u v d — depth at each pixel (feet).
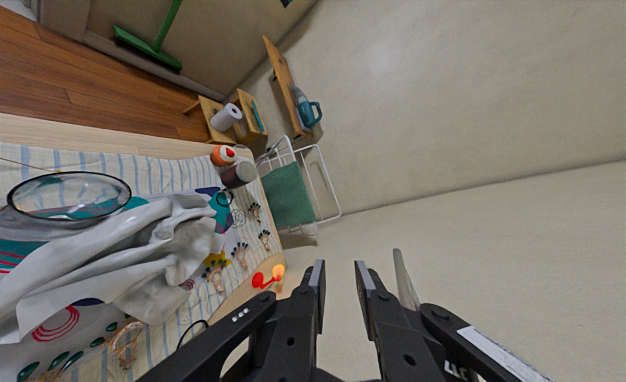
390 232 2.048
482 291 0.959
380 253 1.640
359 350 0.851
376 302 0.215
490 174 2.669
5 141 0.895
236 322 0.195
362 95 3.442
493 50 2.577
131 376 0.940
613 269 0.962
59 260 0.774
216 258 1.382
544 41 2.402
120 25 3.247
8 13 2.915
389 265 1.406
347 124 3.646
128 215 0.943
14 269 0.754
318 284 0.267
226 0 3.254
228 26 3.622
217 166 1.685
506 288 0.949
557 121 2.388
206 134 4.652
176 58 3.928
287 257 2.432
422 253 1.426
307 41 3.925
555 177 2.244
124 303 0.949
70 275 0.767
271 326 0.213
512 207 1.768
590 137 2.312
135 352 0.961
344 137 3.706
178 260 1.047
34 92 2.733
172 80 4.340
